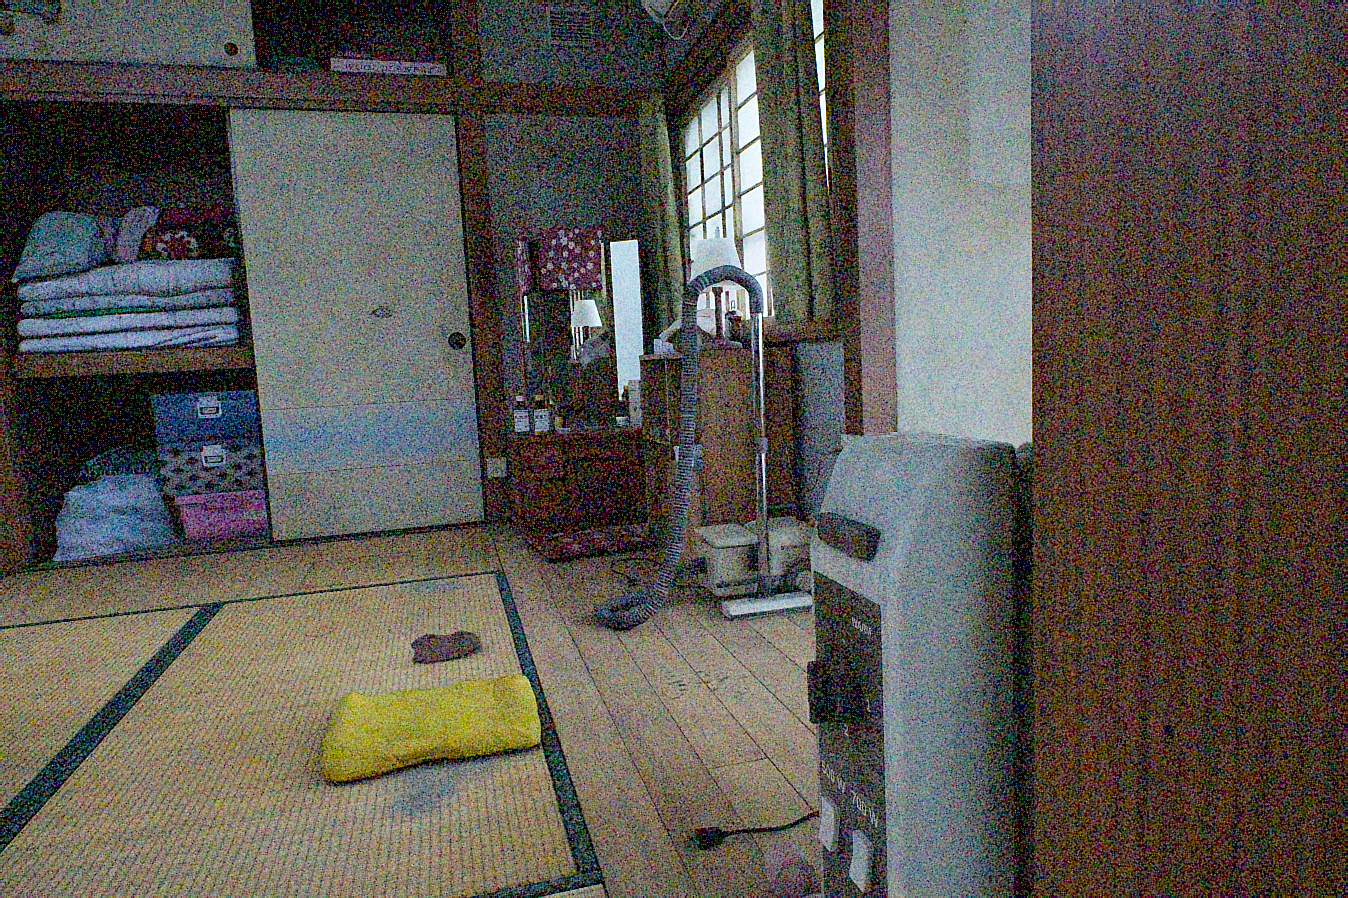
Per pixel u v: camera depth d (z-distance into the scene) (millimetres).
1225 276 178
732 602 2243
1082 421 220
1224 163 176
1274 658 174
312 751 1559
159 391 4015
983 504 519
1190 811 197
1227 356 179
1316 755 166
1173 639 198
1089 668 225
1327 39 154
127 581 2970
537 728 1527
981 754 535
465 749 1481
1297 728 170
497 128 3557
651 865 1156
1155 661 203
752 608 2211
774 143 2345
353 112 3409
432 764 1484
